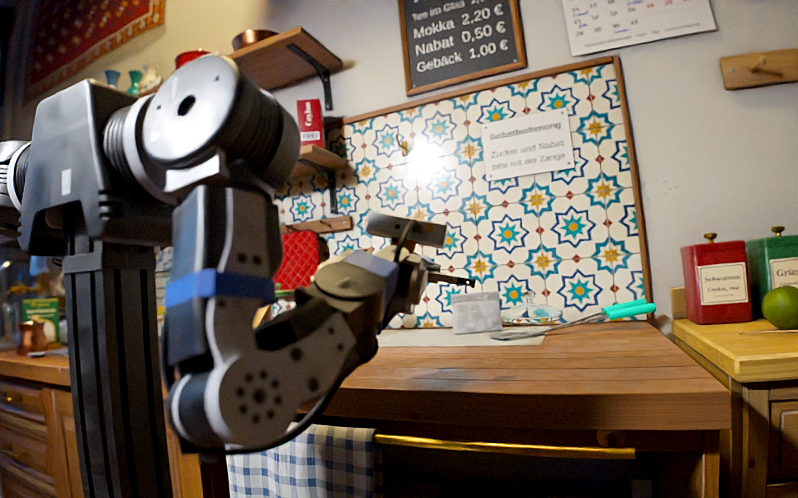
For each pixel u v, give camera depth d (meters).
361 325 0.360
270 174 0.352
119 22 1.762
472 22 1.111
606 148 0.968
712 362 0.612
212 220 0.292
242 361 0.262
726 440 0.553
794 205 0.810
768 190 0.833
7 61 2.324
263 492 0.586
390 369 0.646
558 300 1.005
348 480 0.534
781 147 0.821
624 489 0.874
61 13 2.020
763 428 0.501
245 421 0.249
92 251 0.381
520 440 0.506
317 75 1.320
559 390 0.460
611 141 0.964
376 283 0.370
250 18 1.448
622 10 0.954
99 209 0.336
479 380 0.537
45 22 2.090
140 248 0.418
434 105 1.146
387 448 1.171
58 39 2.009
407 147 1.174
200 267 0.276
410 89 1.175
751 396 0.511
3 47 2.297
